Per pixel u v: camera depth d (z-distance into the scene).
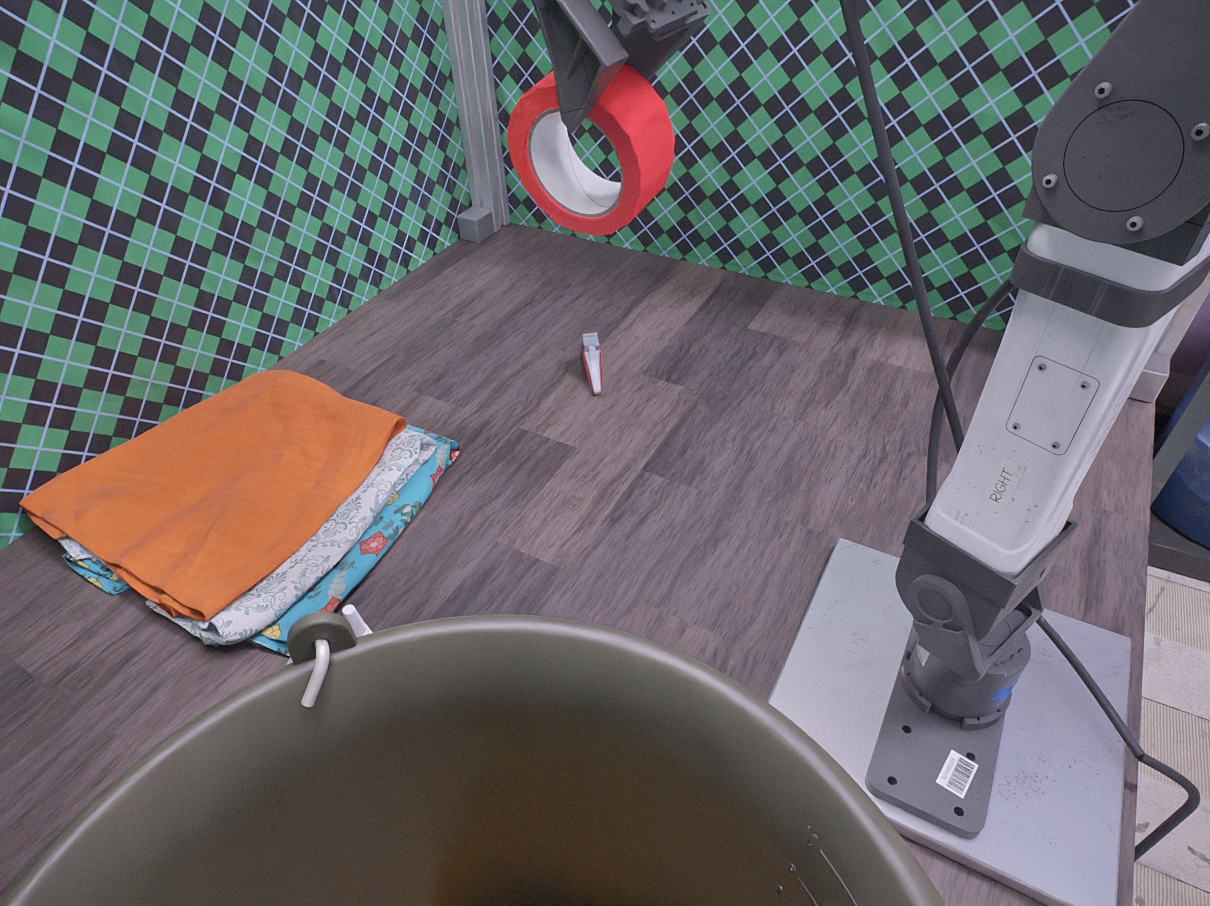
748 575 0.633
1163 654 1.352
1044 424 0.361
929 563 0.447
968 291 0.879
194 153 0.732
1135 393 0.779
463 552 0.665
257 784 0.300
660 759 0.313
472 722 0.331
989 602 0.425
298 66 0.802
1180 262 0.280
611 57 0.442
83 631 0.618
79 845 0.260
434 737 0.333
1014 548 0.402
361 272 0.974
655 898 0.376
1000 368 0.366
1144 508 0.671
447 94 1.009
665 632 0.594
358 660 0.311
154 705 0.565
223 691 0.571
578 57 0.464
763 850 0.288
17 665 0.596
